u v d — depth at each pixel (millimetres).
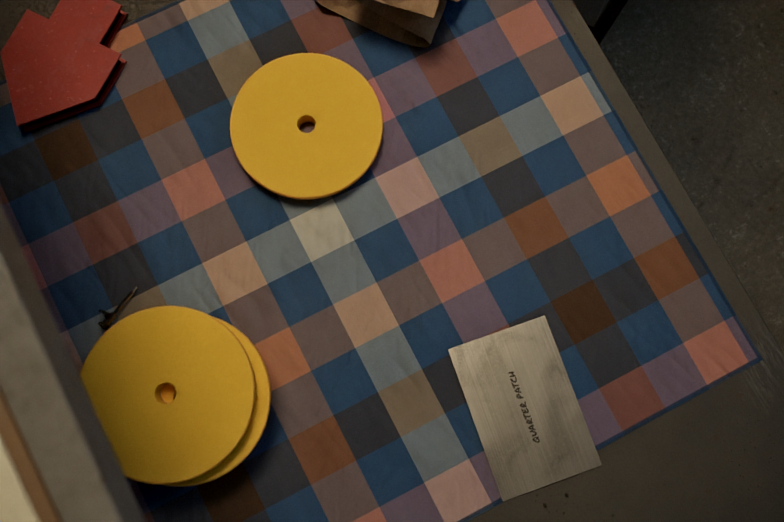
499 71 790
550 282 756
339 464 723
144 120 775
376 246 758
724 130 1733
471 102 784
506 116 783
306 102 759
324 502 717
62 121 773
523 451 727
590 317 751
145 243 754
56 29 767
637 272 759
